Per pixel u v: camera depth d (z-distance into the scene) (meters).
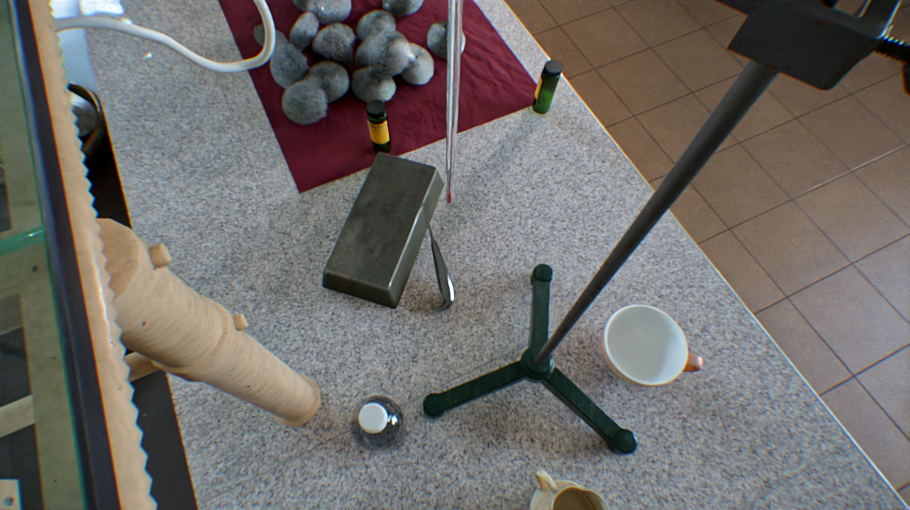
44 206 0.240
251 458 0.632
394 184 0.756
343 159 0.839
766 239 1.781
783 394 0.674
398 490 0.617
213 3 1.007
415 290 0.736
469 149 0.852
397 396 0.668
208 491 0.616
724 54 2.187
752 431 0.653
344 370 0.682
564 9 2.309
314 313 0.719
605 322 0.716
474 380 0.632
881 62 2.170
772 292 1.691
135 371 0.379
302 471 0.626
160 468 0.718
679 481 0.625
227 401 0.663
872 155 1.949
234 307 0.722
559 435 0.648
